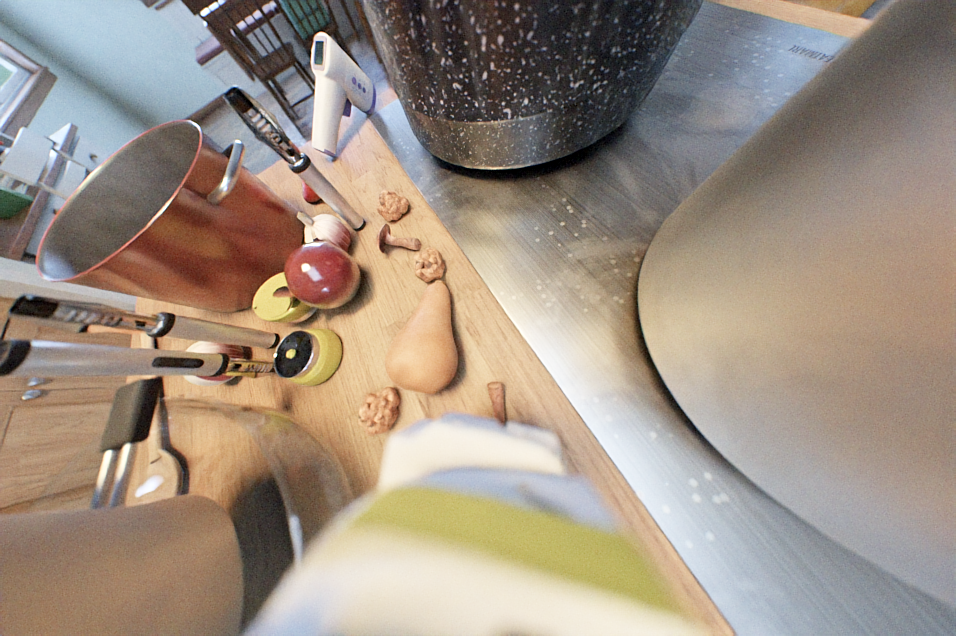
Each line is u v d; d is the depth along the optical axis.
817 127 0.080
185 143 0.281
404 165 0.329
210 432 0.261
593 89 0.185
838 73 0.082
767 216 0.090
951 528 0.065
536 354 0.202
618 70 0.178
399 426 0.213
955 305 0.053
